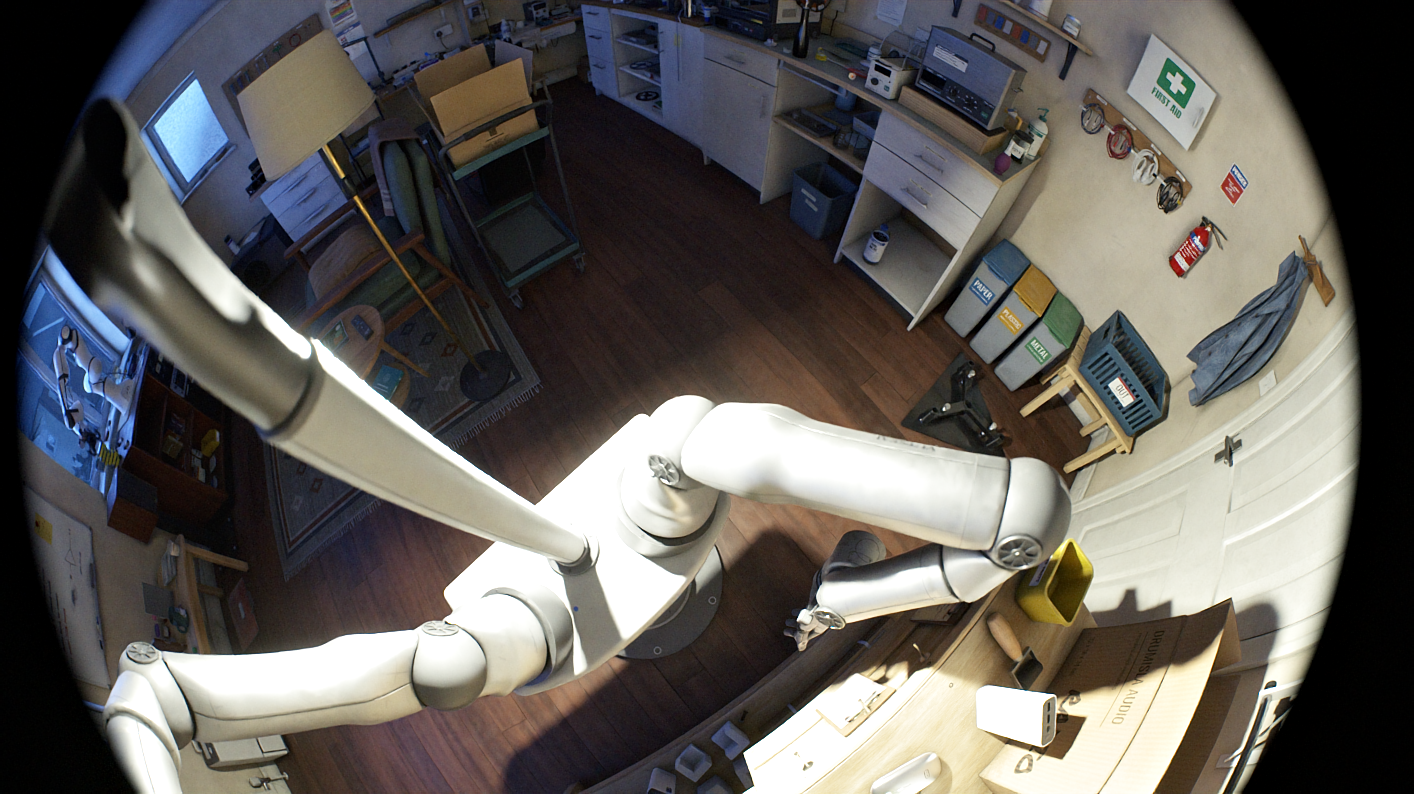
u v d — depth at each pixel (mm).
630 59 2389
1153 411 905
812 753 497
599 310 1820
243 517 1330
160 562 732
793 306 1823
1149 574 588
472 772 977
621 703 1143
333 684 231
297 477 1448
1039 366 1411
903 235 1915
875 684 565
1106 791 129
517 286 1747
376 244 1347
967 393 1546
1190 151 448
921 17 1107
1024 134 945
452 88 899
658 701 1149
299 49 342
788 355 1711
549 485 1477
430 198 1276
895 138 1212
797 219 2040
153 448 816
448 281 1563
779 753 565
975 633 454
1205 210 506
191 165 1143
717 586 1280
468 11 1881
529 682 498
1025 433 1537
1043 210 1254
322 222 1399
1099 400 1144
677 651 1189
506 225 1864
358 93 542
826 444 362
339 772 847
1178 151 504
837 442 359
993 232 1506
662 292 1859
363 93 559
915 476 307
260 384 103
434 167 1365
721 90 1755
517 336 1768
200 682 102
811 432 378
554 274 1925
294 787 712
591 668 532
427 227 1428
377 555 1327
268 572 1226
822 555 1359
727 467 407
